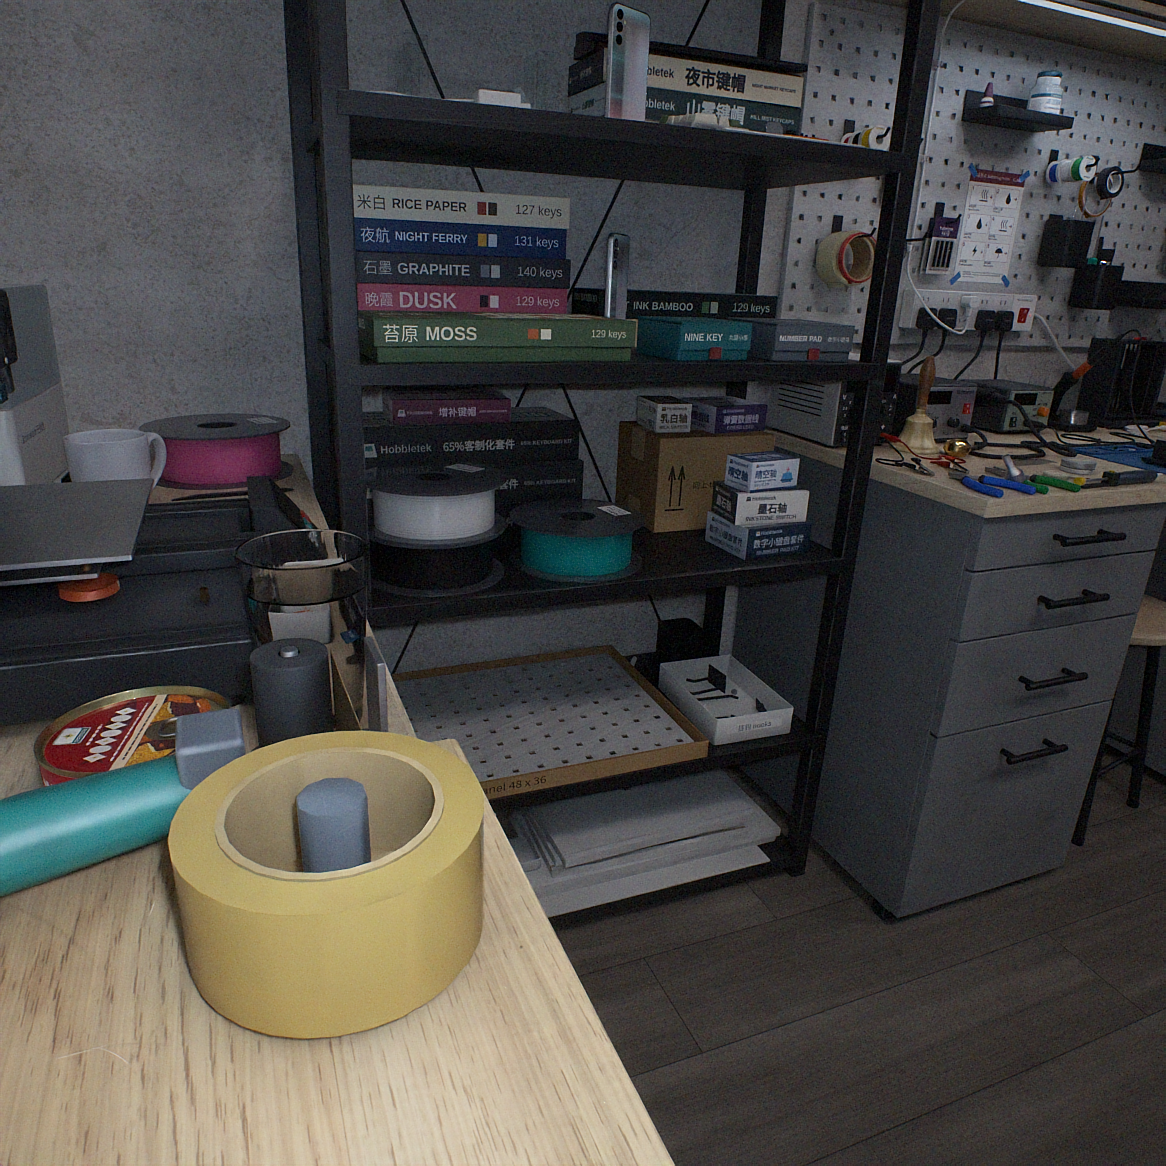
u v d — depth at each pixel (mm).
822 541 1497
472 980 287
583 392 1508
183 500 1061
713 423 1419
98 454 889
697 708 1438
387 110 881
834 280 1538
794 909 1465
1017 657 1292
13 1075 244
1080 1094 1134
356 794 288
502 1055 259
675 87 1208
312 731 399
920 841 1357
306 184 1194
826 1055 1186
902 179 1139
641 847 1419
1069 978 1331
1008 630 1262
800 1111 1102
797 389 1513
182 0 1105
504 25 1260
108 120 1120
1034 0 1349
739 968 1334
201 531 793
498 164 1245
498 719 1413
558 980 288
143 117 1133
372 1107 241
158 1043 258
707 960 1348
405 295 1183
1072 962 1364
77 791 306
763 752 1403
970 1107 1113
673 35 1355
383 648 1531
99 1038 258
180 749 318
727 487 1319
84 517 657
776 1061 1174
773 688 1685
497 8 1248
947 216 1642
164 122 1144
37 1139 226
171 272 1209
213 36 1131
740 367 1142
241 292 1251
